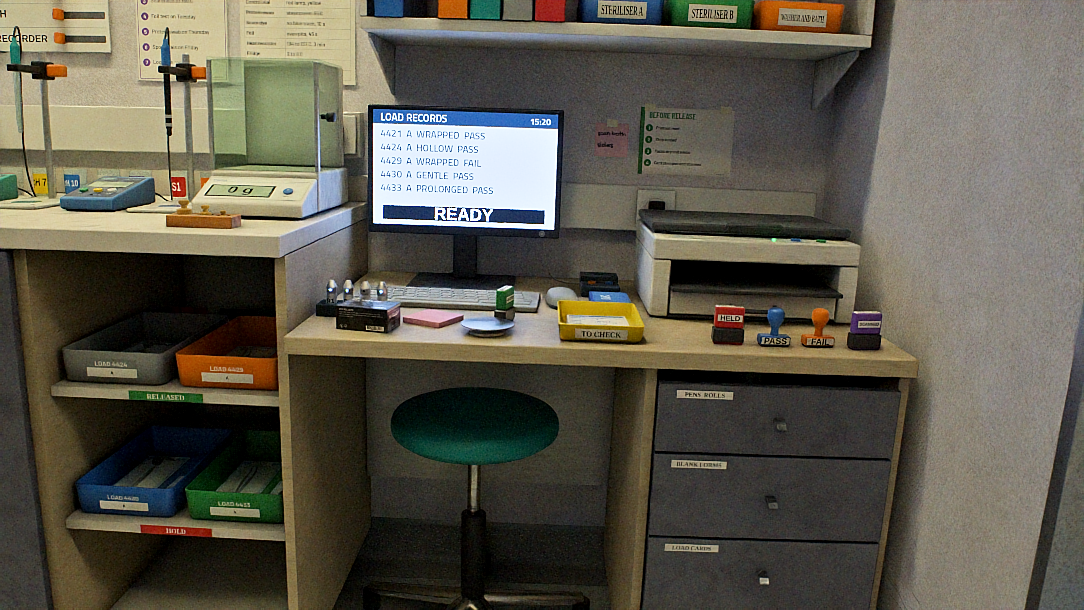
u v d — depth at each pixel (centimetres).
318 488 149.7
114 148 177.9
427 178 166.4
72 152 182.7
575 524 199.7
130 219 137.2
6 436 131.3
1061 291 94.7
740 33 146.2
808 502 131.0
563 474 190.5
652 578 134.3
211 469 151.7
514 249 185.6
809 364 125.5
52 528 136.7
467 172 166.0
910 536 131.9
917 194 134.5
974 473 112.8
